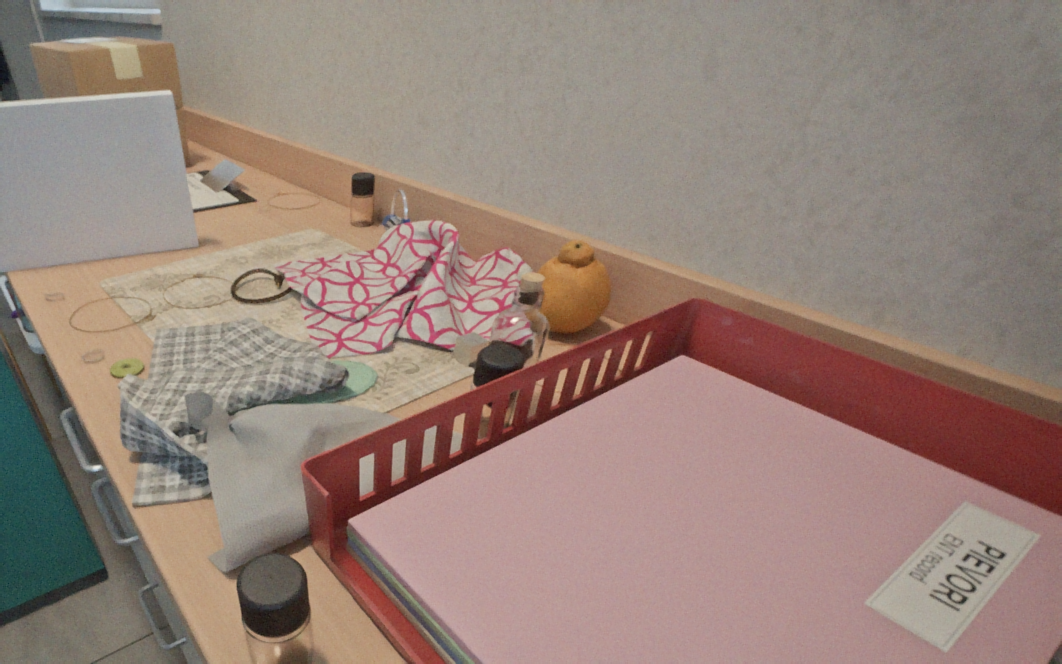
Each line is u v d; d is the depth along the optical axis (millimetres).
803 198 389
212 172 936
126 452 398
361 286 573
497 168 594
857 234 373
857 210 368
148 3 1422
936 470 314
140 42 934
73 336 536
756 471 318
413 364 476
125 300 592
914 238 351
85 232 663
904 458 323
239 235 741
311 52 782
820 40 353
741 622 245
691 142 434
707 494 305
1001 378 333
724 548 276
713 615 248
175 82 944
